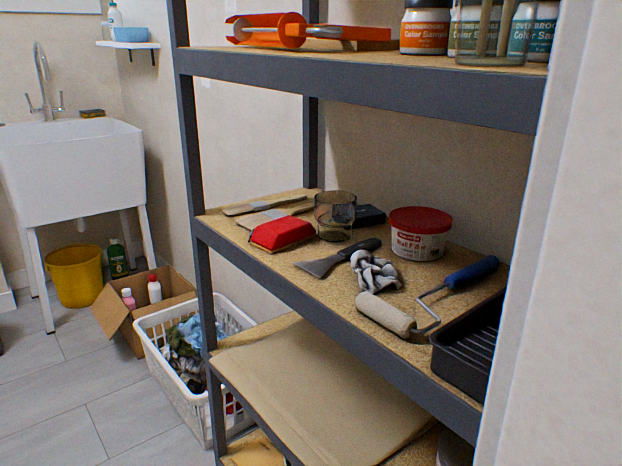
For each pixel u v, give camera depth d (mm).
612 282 85
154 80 2083
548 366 99
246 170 1604
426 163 977
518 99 402
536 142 95
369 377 1093
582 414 95
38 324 2193
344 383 1093
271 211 1069
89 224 2623
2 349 1973
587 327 90
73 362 1944
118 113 2531
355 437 955
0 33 2117
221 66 802
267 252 897
